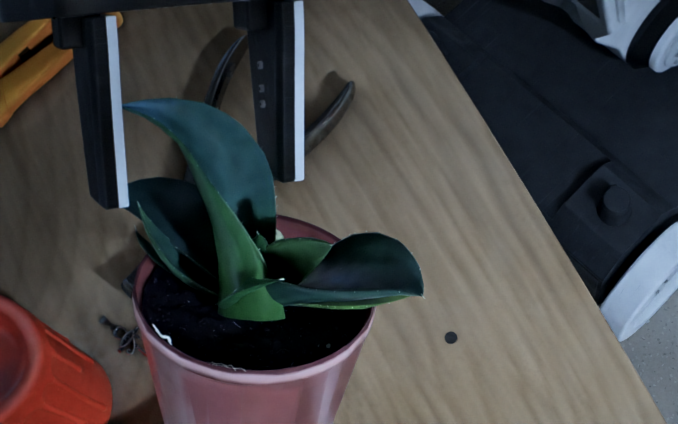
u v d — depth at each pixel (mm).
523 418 661
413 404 666
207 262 346
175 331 338
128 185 350
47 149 712
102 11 265
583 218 1357
